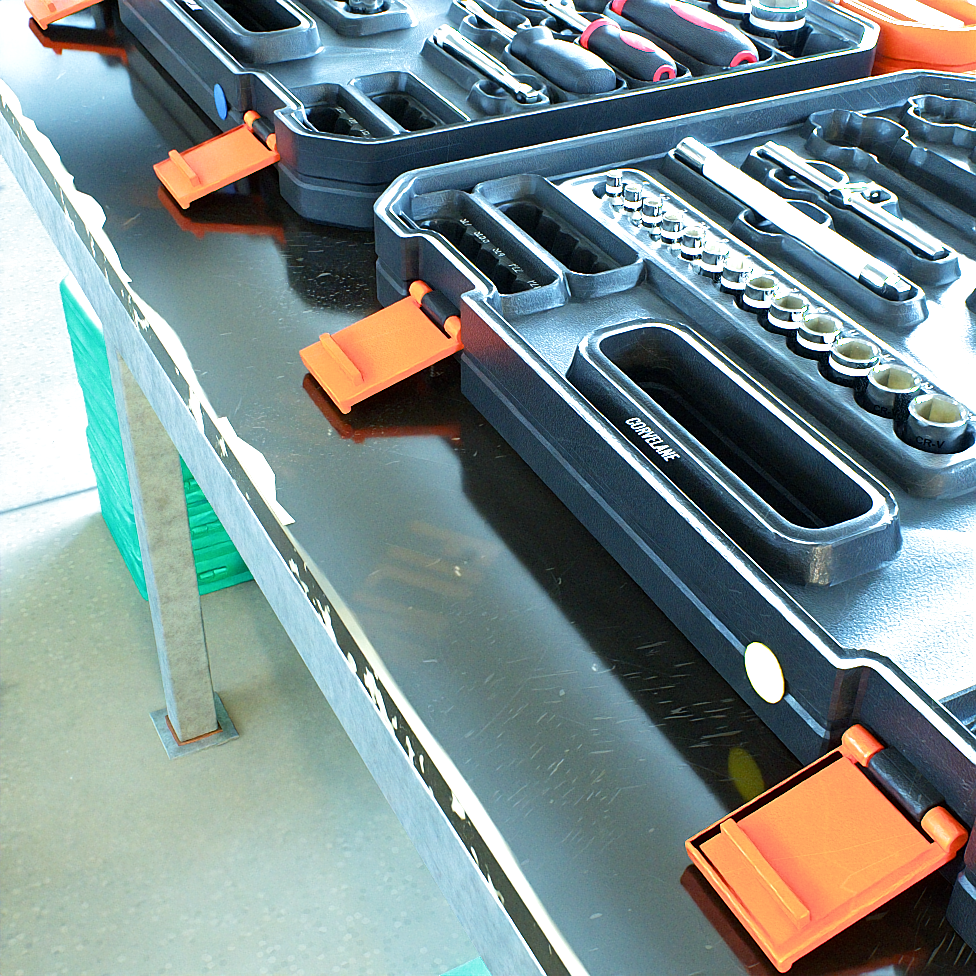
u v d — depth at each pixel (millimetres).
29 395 1940
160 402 636
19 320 2098
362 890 1299
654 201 606
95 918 1272
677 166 652
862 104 719
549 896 379
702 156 645
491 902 402
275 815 1367
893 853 367
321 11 821
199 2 807
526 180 641
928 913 376
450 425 553
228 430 549
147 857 1326
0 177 2484
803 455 472
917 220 626
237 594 1620
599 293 569
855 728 390
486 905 407
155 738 1444
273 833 1350
